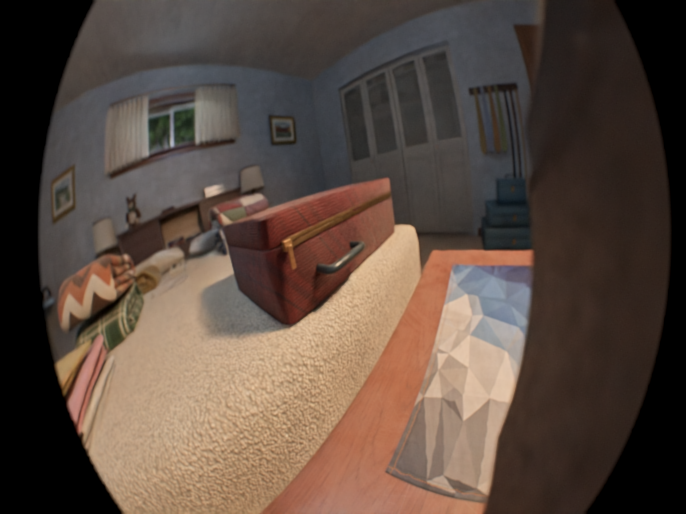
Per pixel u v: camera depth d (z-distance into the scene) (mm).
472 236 1985
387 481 100
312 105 2947
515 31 932
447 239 2112
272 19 1294
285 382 206
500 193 1446
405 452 122
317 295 319
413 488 88
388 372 219
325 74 2687
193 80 1271
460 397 152
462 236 2071
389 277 453
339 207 372
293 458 183
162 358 181
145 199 977
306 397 222
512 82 1240
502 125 1424
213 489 76
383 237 533
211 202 1501
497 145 1520
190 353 209
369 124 2531
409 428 143
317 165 3091
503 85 1294
